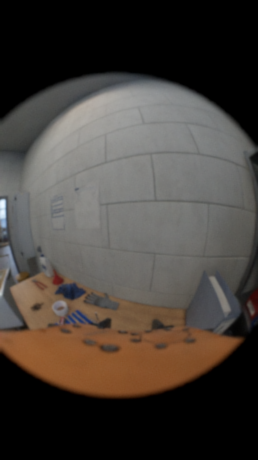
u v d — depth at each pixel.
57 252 0.843
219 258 0.317
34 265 1.393
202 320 0.191
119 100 0.268
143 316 0.447
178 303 0.450
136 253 0.507
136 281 0.541
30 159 0.957
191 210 0.354
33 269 1.520
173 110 0.188
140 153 0.384
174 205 0.384
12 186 1.193
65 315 0.433
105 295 0.630
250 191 0.145
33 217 1.001
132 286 0.560
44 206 0.817
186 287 0.418
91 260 0.655
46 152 0.709
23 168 1.162
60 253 0.820
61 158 0.612
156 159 0.362
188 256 0.397
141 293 0.545
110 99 0.280
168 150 0.324
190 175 0.317
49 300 0.528
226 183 0.233
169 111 0.205
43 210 0.838
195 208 0.344
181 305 0.443
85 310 0.500
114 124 0.376
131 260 0.527
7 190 1.104
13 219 0.966
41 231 0.934
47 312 0.417
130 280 0.557
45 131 0.705
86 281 0.738
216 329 0.095
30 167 0.952
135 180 0.431
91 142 0.472
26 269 1.670
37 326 0.283
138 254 0.504
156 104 0.204
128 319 0.438
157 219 0.430
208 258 0.348
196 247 0.371
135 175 0.425
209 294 0.229
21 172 1.240
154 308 0.495
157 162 0.365
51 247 0.882
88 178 0.537
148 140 0.345
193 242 0.375
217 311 0.136
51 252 0.905
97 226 0.572
